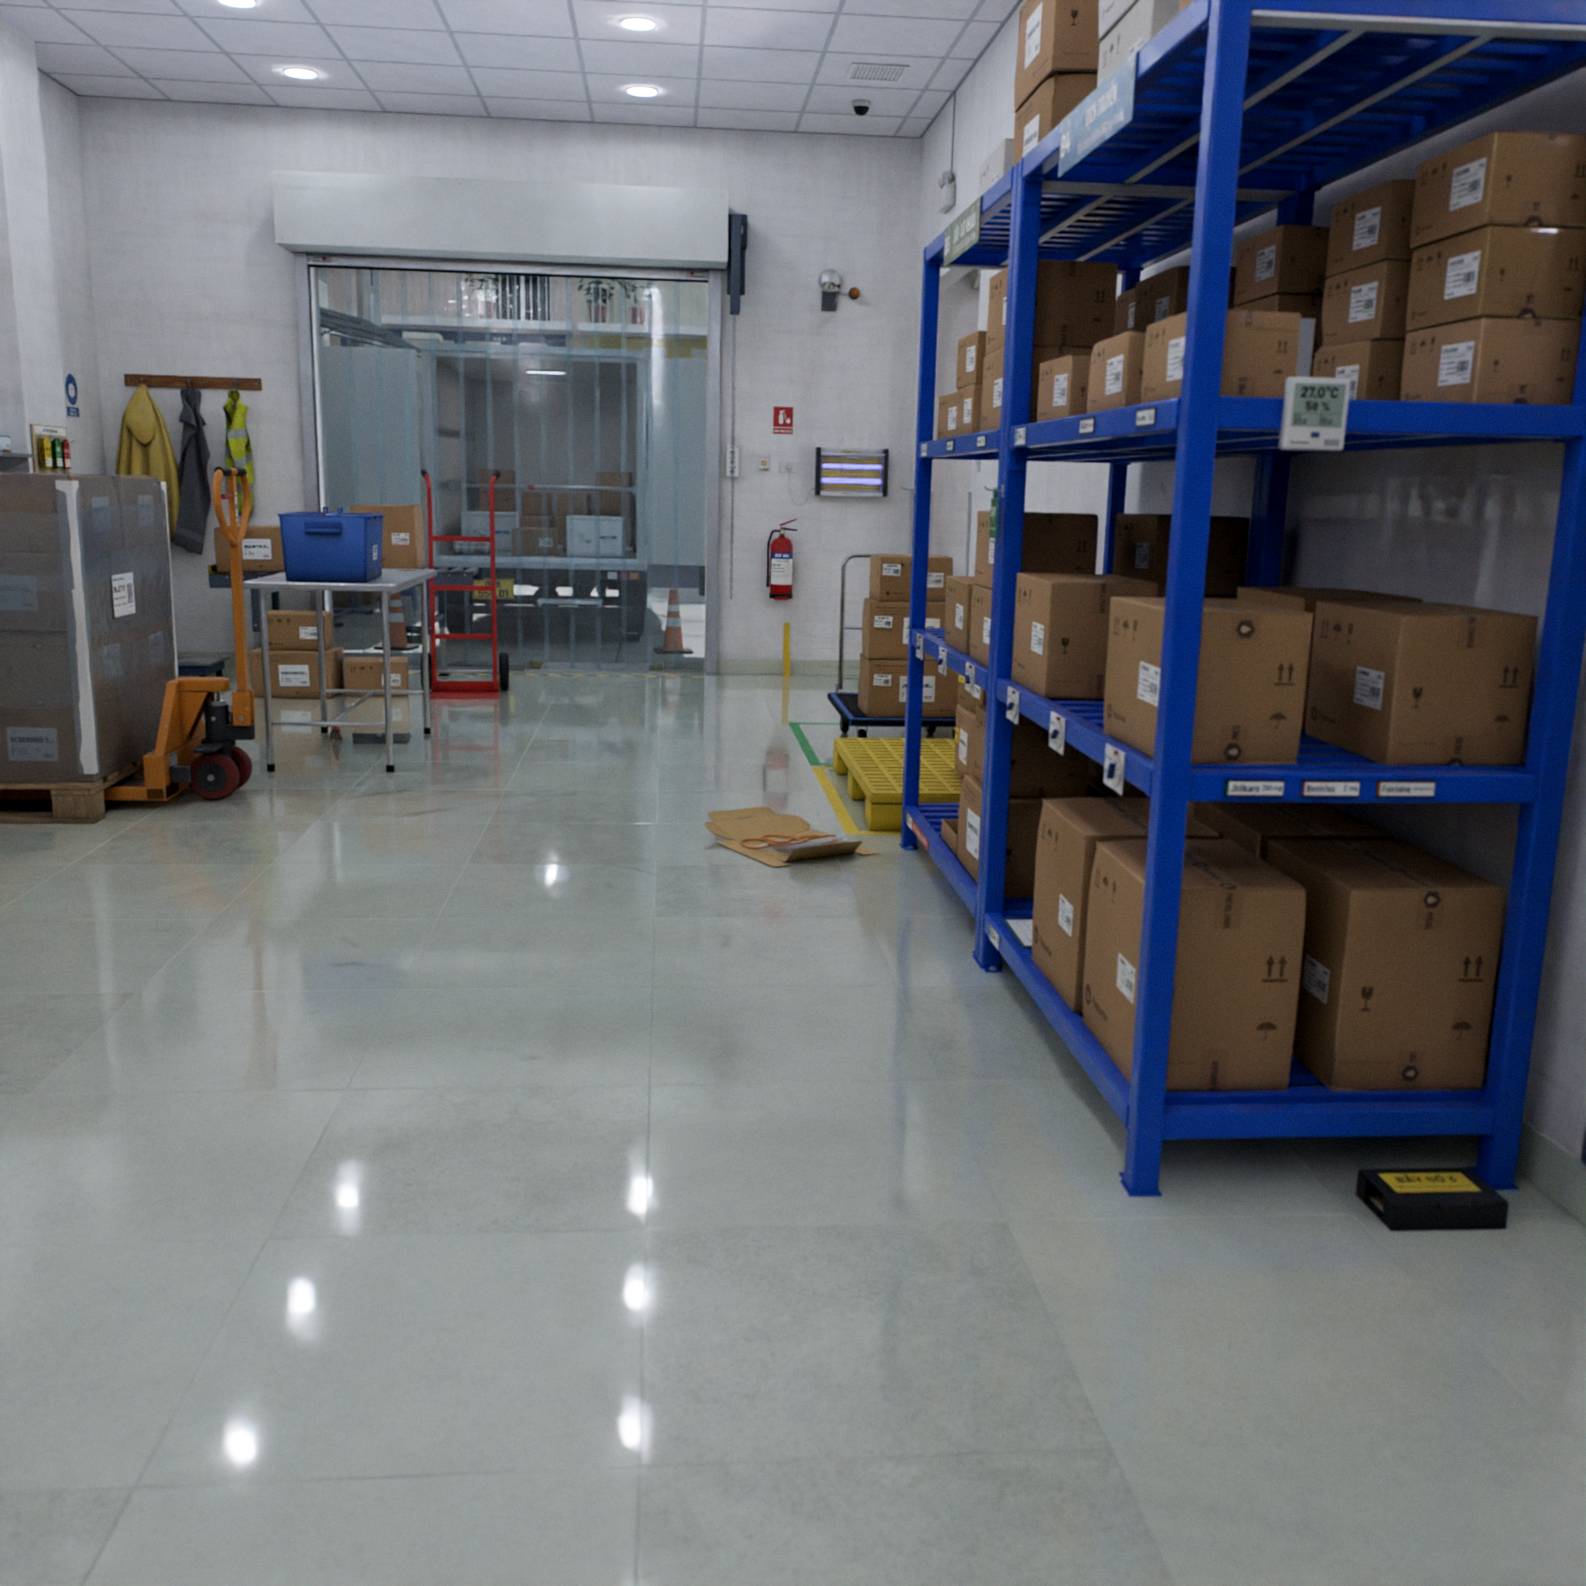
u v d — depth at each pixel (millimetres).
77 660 5057
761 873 4691
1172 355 2465
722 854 4923
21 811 5307
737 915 4224
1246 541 3779
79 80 8346
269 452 9178
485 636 8499
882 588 6617
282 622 8116
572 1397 1980
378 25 7170
